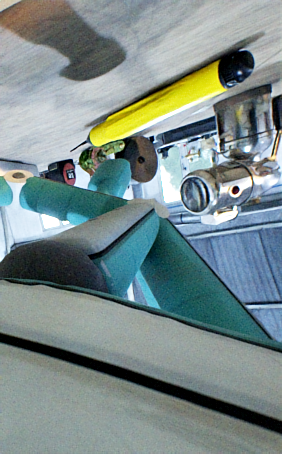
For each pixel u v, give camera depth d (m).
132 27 0.095
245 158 0.376
